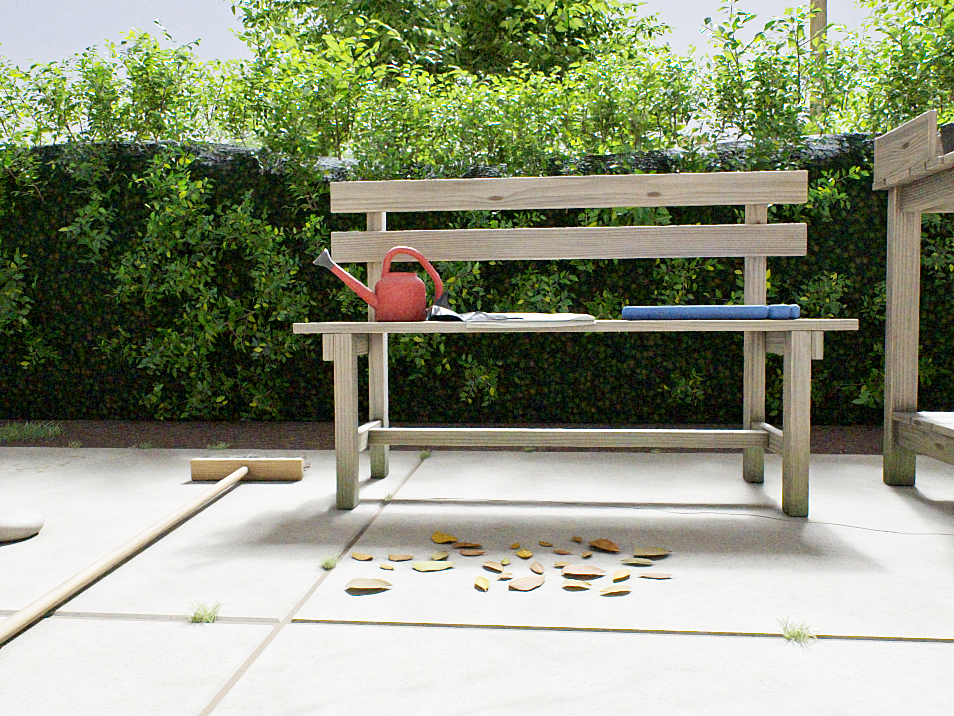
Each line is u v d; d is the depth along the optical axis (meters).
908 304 2.030
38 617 1.171
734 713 0.889
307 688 0.957
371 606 1.228
